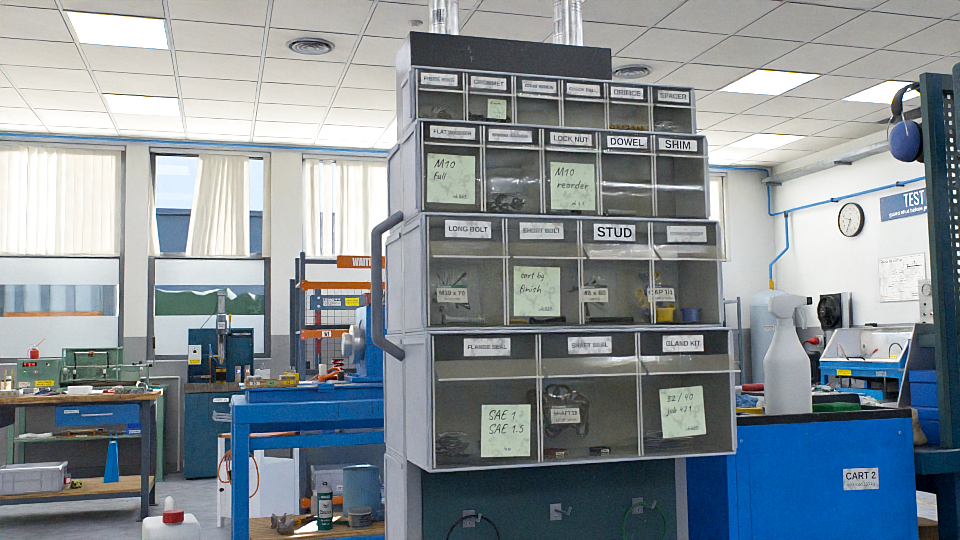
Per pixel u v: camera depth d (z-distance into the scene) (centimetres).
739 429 181.9
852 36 600.6
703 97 744.5
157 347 849.3
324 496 367.8
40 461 801.0
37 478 588.6
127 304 832.9
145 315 836.7
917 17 566.9
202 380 841.3
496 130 165.5
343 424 439.8
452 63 178.7
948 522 200.6
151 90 696.1
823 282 959.7
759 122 833.1
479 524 171.5
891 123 847.5
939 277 199.8
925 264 820.5
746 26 578.4
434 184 161.1
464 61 179.5
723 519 181.4
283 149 886.6
